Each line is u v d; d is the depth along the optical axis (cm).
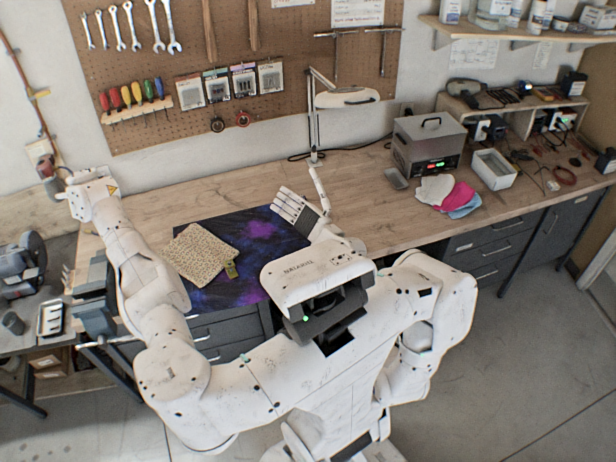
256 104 146.9
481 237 164.4
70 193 75.3
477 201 144.7
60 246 153.8
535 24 131.0
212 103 139.7
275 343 52.3
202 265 131.0
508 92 173.8
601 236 196.8
